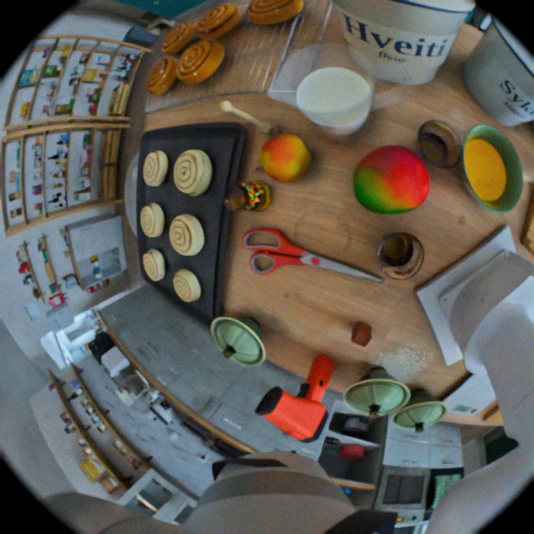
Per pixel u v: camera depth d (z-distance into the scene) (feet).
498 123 0.250
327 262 0.835
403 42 0.186
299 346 1.117
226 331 0.995
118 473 1.815
